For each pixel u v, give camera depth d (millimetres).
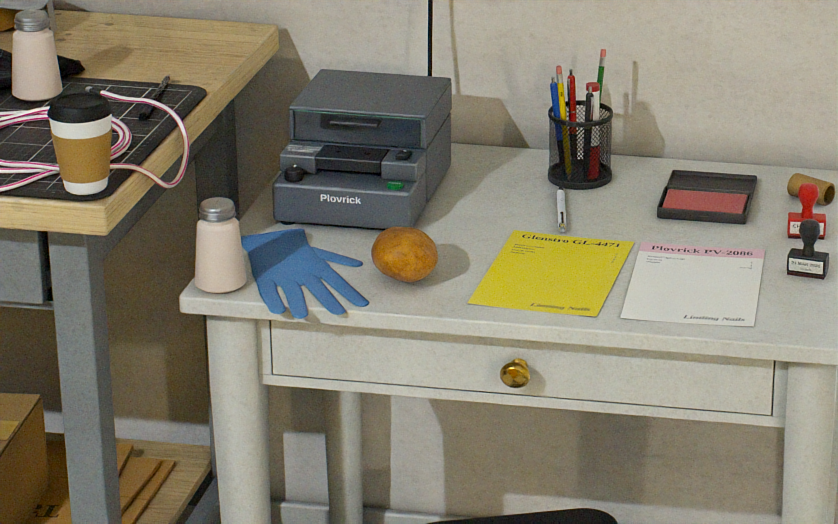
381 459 3199
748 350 2457
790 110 2930
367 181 2701
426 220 2738
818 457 2524
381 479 3212
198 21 2948
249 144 3041
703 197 2797
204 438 3221
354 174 2720
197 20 2951
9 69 2743
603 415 3130
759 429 3109
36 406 2908
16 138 2535
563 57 2940
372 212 2685
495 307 2516
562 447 3157
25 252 2468
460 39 2948
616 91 2949
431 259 2535
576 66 2943
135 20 2944
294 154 2712
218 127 2911
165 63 2792
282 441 3208
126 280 3141
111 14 2964
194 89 2700
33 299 2488
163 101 2659
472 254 2648
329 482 3118
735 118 2943
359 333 2550
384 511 3218
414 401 3158
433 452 3185
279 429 3201
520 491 3192
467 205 2785
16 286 2485
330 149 2730
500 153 2950
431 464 3193
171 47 2849
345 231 2699
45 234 2497
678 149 2969
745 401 2524
